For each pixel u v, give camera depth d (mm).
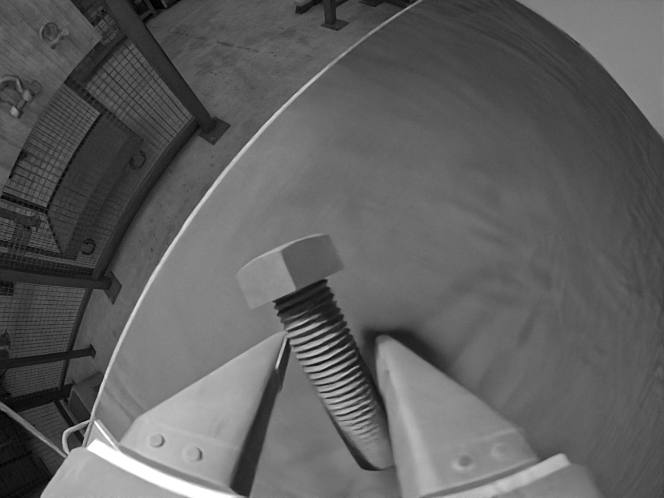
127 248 1000
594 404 119
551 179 158
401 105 175
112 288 968
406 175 165
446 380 73
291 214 165
